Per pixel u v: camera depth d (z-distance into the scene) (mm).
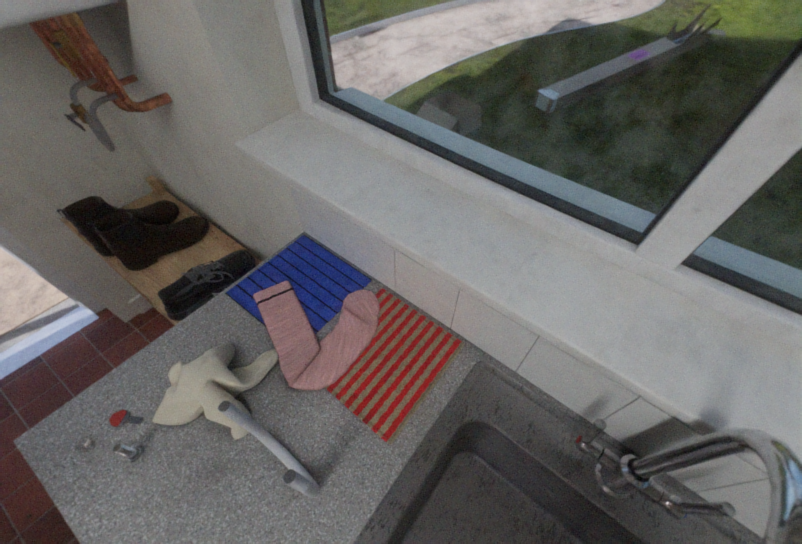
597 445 579
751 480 506
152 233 1255
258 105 796
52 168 1301
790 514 278
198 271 1154
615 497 586
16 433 1506
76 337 1751
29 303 1860
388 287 828
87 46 776
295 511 575
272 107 825
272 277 840
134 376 701
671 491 597
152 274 1277
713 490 567
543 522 714
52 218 1371
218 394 620
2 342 1735
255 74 759
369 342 736
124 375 702
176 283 1155
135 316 1818
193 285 1140
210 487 594
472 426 676
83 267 1530
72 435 641
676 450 454
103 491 593
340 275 846
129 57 931
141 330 1773
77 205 1226
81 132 1311
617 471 555
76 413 662
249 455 620
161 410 651
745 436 360
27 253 1499
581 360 562
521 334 616
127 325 1789
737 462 500
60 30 840
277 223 1035
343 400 672
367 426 648
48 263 1569
